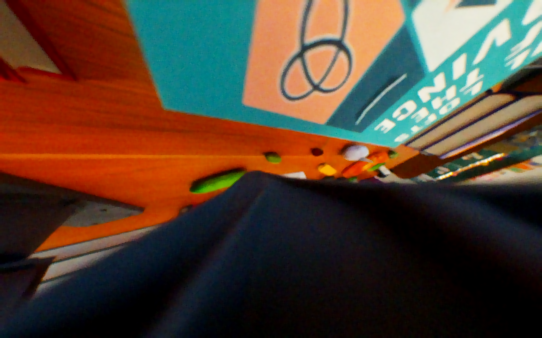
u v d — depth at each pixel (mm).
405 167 3201
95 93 73
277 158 181
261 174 71
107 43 60
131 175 131
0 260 85
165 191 175
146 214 210
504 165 3072
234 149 154
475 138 187
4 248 82
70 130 83
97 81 69
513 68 88
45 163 94
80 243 209
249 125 131
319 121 61
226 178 172
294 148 201
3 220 87
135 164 122
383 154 386
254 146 162
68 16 52
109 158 108
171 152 125
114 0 52
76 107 75
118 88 74
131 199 164
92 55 61
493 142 2159
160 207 207
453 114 201
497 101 171
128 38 61
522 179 2901
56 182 109
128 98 79
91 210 142
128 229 233
